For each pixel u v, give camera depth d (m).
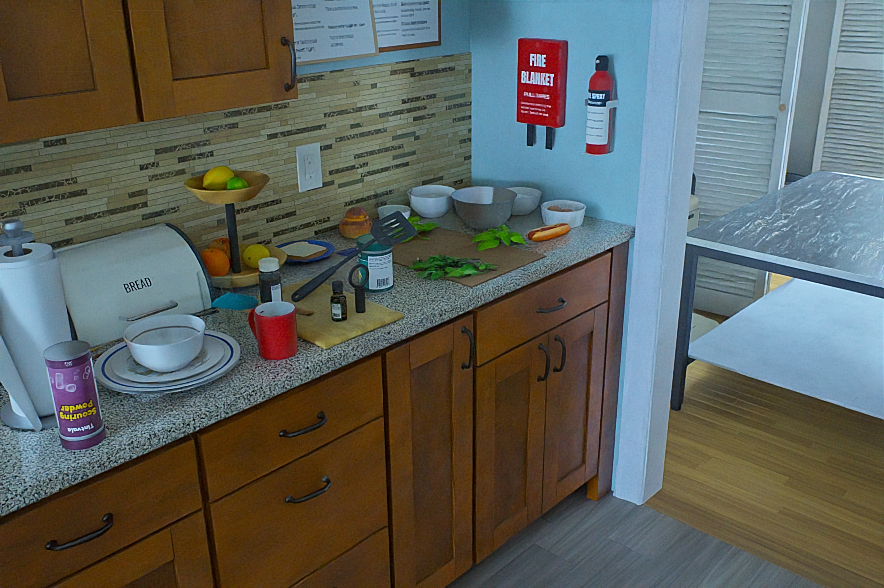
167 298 1.866
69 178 1.885
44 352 1.363
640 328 2.568
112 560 1.478
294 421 1.713
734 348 3.304
